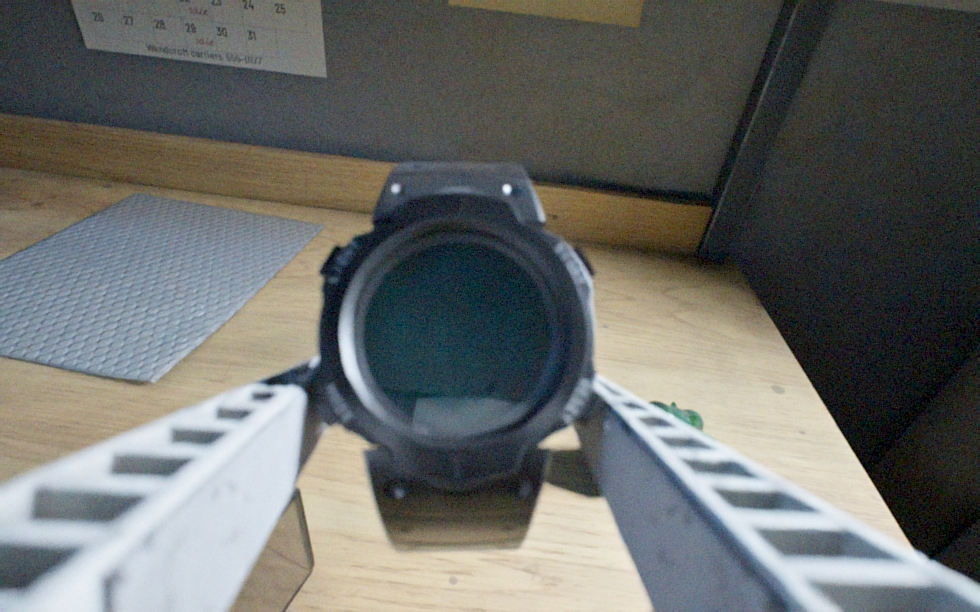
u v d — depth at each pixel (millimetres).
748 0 533
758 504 63
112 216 613
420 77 608
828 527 54
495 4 555
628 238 667
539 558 318
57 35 620
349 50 598
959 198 629
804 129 600
